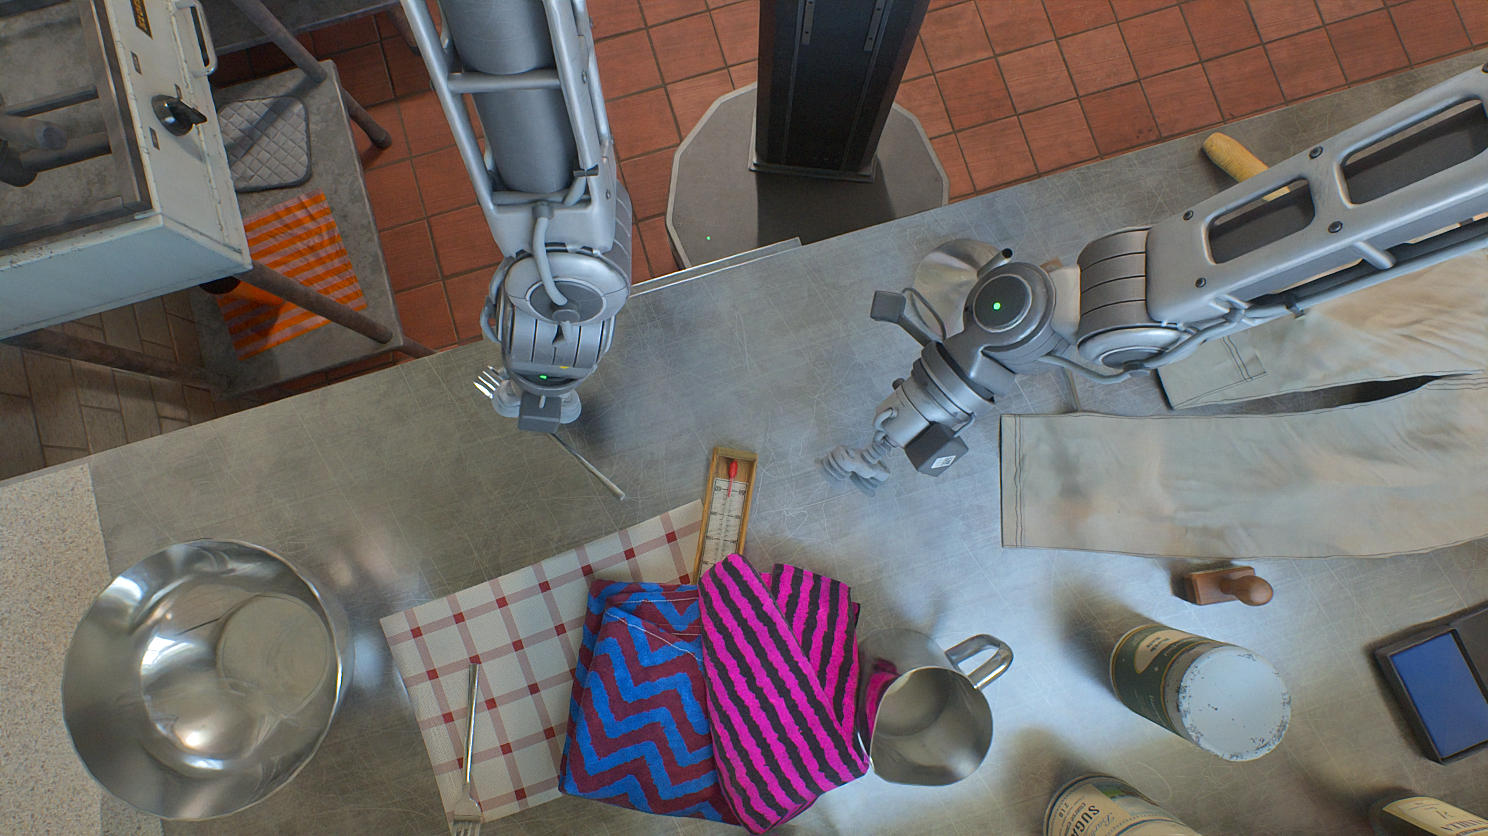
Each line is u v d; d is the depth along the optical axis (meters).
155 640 0.664
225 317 1.382
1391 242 0.364
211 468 0.714
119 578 0.611
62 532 0.706
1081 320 0.476
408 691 0.690
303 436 0.717
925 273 0.717
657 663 0.650
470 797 0.672
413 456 0.715
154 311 1.384
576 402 0.657
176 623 0.672
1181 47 1.721
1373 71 1.714
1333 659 0.695
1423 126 0.752
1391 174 0.348
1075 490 0.700
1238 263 0.393
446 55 0.312
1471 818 0.622
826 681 0.621
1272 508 0.699
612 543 0.705
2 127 0.664
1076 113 1.704
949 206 0.742
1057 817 0.657
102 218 0.784
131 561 0.704
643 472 0.714
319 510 0.710
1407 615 0.699
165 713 0.659
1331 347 0.665
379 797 0.681
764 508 0.710
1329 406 0.721
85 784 0.681
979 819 0.679
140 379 1.300
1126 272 0.452
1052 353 0.517
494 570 0.704
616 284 0.410
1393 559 0.705
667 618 0.669
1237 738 0.577
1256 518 0.703
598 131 0.384
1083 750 0.686
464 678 0.691
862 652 0.668
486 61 0.308
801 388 0.722
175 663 0.673
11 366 1.068
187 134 0.886
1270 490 0.698
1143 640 0.664
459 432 0.718
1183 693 0.580
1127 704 0.678
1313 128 0.752
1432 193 0.327
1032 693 0.691
